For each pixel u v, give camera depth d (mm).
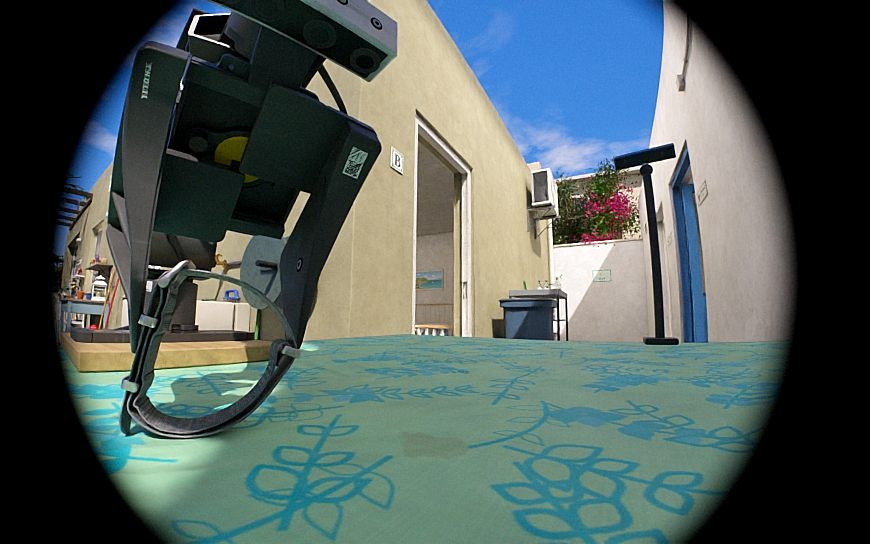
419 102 2114
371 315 1586
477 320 2831
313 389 220
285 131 156
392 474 101
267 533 66
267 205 204
